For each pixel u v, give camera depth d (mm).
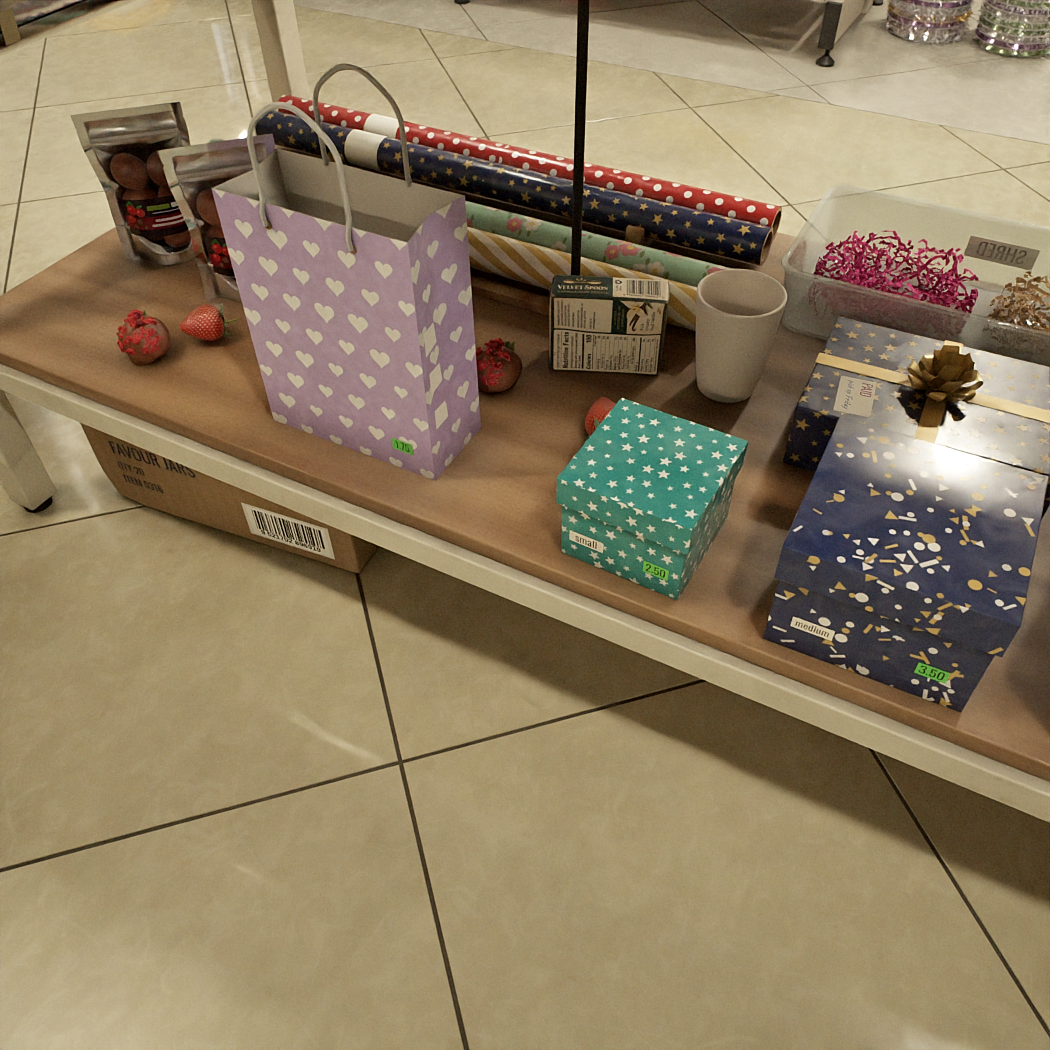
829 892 824
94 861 852
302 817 879
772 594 725
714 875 836
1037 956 785
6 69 2179
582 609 743
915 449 683
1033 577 734
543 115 1966
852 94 2023
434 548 788
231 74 2142
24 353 956
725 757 917
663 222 1042
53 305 1017
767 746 925
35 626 1040
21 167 1826
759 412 877
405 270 671
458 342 775
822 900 819
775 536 767
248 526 1107
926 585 593
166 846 861
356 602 1058
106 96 2062
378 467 831
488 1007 762
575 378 917
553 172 1127
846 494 651
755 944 794
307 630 1032
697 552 721
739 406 884
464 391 811
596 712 955
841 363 820
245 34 2320
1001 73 2093
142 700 971
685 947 793
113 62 2201
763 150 1840
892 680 660
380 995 770
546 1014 758
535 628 1030
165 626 1038
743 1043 742
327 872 842
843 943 794
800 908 815
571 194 1080
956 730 642
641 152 1840
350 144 1184
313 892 829
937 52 2184
